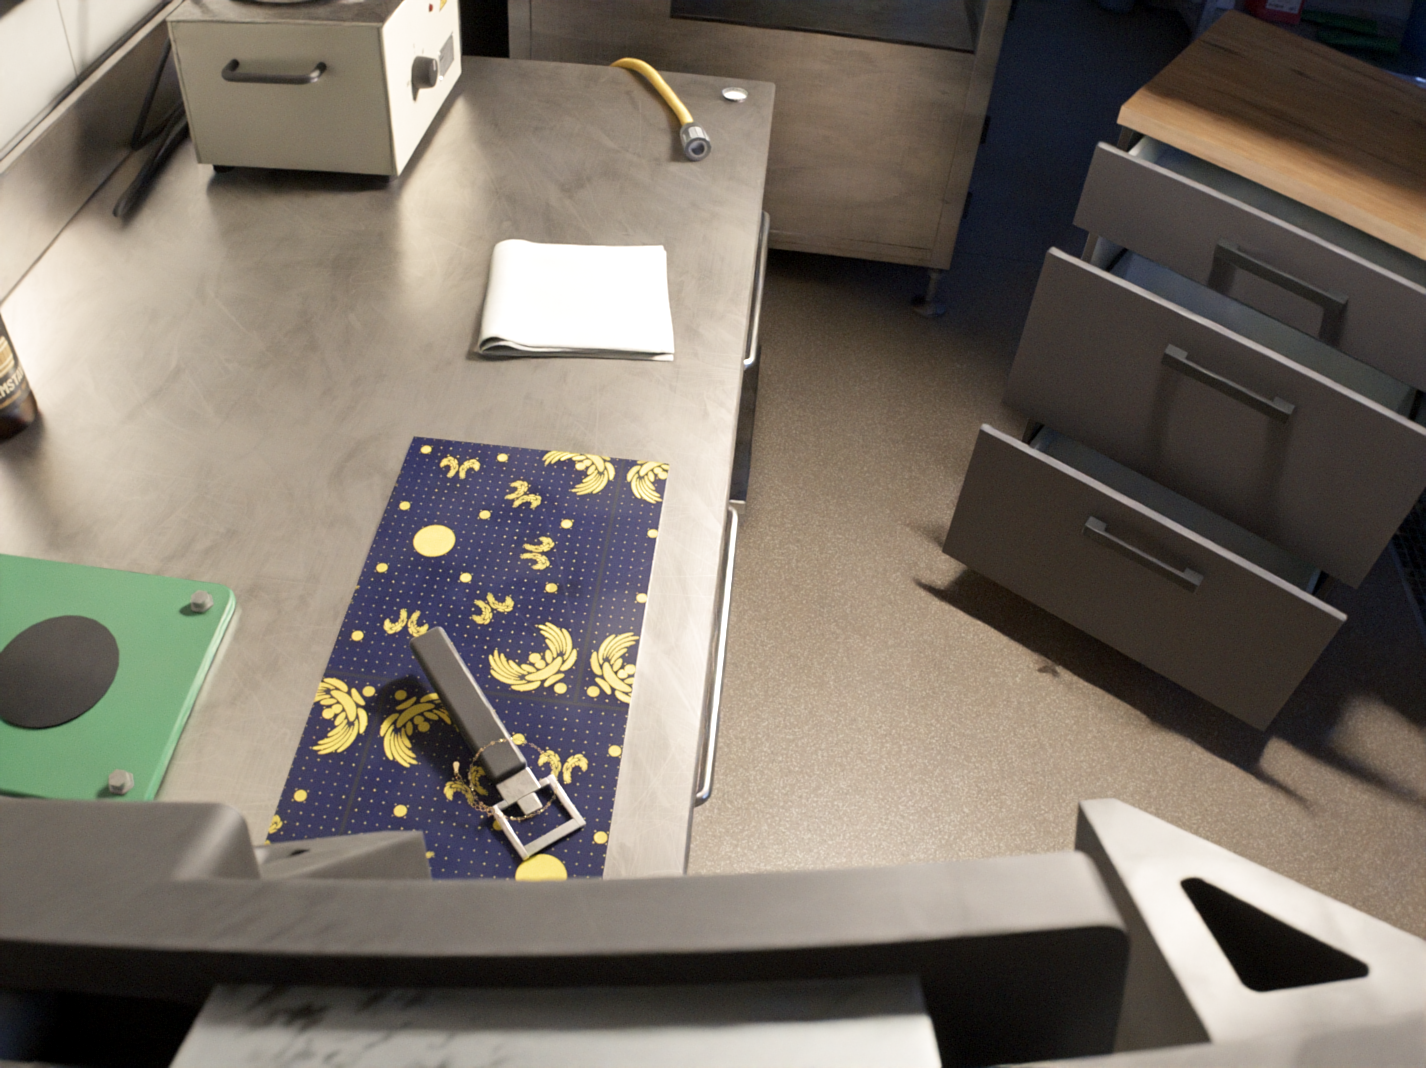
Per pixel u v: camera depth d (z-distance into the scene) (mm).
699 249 1066
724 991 60
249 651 716
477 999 60
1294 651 1581
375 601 751
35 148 956
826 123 2242
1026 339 1650
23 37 940
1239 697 1694
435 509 812
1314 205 1441
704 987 60
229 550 772
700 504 840
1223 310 1851
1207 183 1657
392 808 648
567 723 700
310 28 982
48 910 63
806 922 62
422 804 652
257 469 827
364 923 62
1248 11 3739
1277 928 96
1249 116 1560
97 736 649
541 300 983
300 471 829
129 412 858
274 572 762
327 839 110
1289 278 1416
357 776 660
